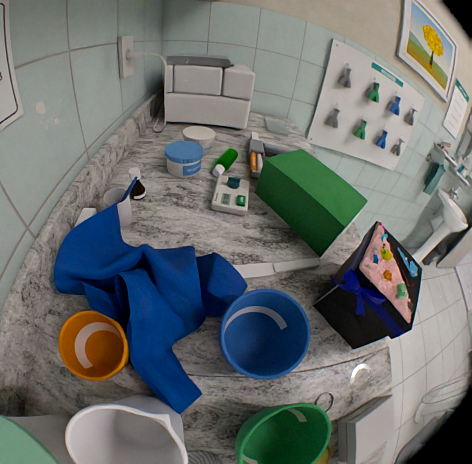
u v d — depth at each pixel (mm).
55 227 267
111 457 78
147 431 141
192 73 531
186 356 225
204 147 519
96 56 296
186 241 353
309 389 181
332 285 250
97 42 278
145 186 445
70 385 172
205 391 192
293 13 486
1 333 138
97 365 198
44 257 241
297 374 200
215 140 609
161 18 563
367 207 1159
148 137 606
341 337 230
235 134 651
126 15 330
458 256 960
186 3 520
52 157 263
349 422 109
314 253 343
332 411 146
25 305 191
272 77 727
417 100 514
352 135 816
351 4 344
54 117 244
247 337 240
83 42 240
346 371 188
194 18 572
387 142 772
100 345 219
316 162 398
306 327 189
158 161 514
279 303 230
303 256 339
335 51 544
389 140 759
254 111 861
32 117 198
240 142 612
